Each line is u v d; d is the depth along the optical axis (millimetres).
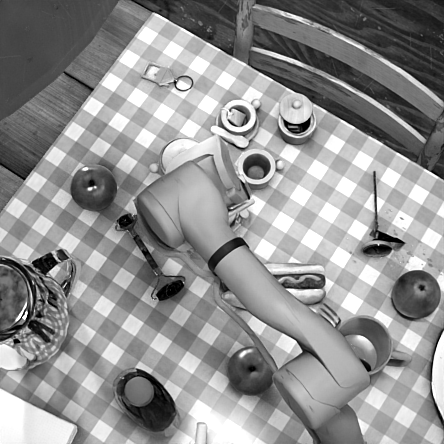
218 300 941
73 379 1325
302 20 1398
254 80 1473
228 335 1343
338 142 1437
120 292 1365
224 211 924
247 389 1262
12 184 1423
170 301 1360
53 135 1449
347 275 1369
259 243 1387
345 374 857
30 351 1175
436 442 1288
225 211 926
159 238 974
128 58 1489
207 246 901
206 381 1322
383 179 1417
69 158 1434
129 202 1410
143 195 930
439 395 1290
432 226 1392
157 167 1362
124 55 1491
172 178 932
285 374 867
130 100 1465
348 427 934
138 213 1038
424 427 1296
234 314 956
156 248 986
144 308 1357
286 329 855
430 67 2316
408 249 1381
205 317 1352
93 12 515
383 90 2296
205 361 1331
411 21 2359
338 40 1392
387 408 1305
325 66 2319
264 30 2354
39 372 1328
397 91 1415
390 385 1316
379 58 1373
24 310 1135
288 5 2377
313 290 1317
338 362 856
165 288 1347
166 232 919
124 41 1500
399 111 2277
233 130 1404
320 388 854
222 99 1463
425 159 1484
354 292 1361
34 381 1324
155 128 1449
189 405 1311
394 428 1296
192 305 1358
